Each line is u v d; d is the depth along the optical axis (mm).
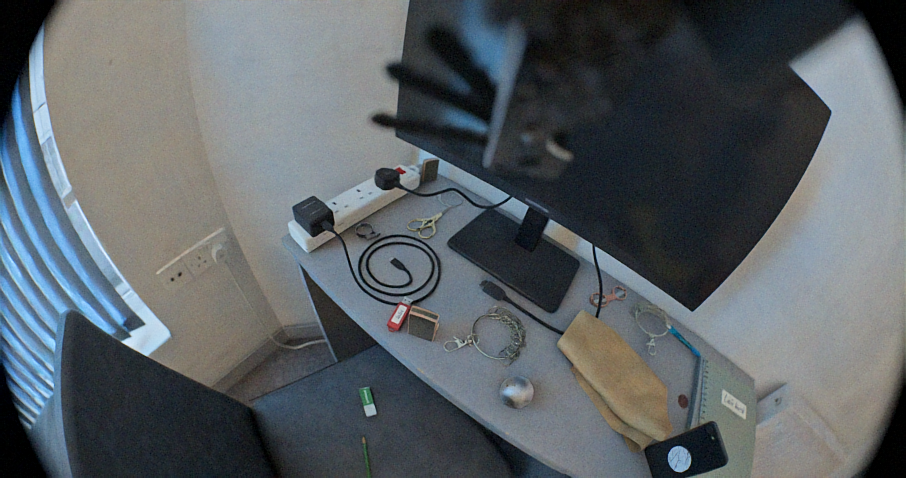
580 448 298
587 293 495
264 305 864
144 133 307
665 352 421
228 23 309
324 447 441
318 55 436
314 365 1002
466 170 471
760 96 158
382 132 607
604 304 483
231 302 725
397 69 65
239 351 832
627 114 279
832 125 127
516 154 91
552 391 355
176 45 270
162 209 420
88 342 116
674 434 308
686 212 286
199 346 654
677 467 220
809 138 127
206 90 378
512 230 562
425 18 353
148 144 326
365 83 513
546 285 476
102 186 253
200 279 591
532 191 417
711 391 341
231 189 556
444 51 55
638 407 316
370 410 510
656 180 295
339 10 385
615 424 323
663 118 253
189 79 341
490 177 450
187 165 437
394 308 411
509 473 473
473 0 300
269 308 892
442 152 481
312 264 436
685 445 225
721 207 251
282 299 888
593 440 306
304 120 522
